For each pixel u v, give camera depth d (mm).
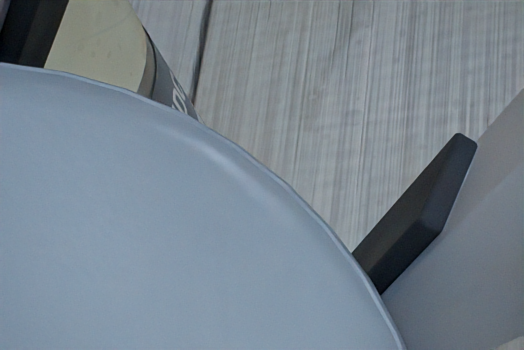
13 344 86
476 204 91
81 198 90
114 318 88
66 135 92
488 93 486
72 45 304
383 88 503
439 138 482
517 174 87
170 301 89
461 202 97
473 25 506
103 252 89
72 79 95
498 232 92
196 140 94
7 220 89
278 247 91
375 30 520
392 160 484
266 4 547
